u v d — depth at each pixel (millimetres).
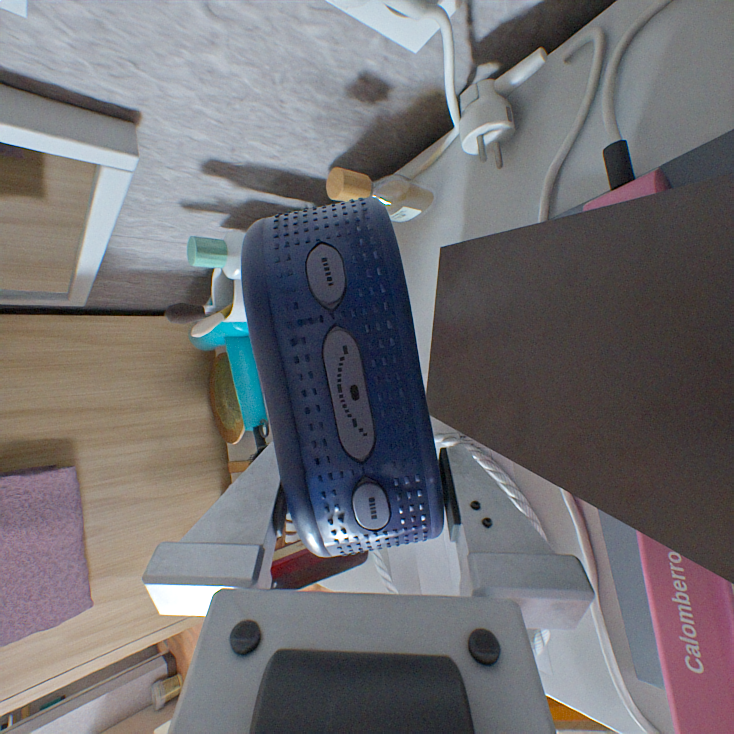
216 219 484
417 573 413
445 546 382
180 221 476
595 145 261
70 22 237
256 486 132
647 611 256
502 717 74
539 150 289
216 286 516
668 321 167
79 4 229
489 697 76
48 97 284
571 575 105
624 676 272
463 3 258
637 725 269
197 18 243
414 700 66
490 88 285
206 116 319
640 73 242
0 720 4730
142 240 510
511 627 86
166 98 297
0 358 643
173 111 310
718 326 150
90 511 684
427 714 64
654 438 171
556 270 223
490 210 321
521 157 299
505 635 85
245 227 515
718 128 218
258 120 331
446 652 82
